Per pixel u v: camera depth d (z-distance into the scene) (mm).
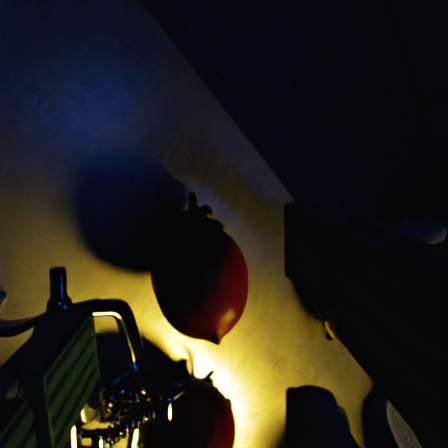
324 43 1730
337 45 1800
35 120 179
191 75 236
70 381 80
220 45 1324
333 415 94
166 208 220
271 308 326
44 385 70
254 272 304
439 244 60
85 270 207
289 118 1634
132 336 148
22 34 171
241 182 279
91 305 131
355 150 2050
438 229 58
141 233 228
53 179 189
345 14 1809
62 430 76
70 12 183
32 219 185
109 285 218
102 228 210
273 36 1497
